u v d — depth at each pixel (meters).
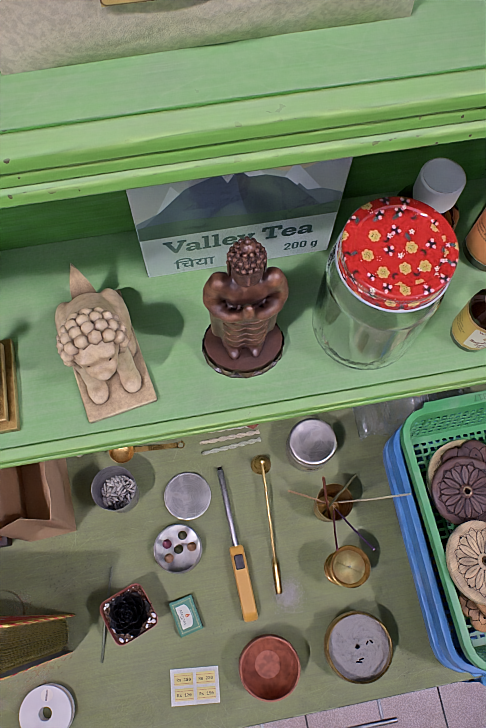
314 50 0.180
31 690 0.938
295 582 0.994
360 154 0.192
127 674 0.947
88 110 0.172
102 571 0.996
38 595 0.983
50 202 0.471
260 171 0.405
